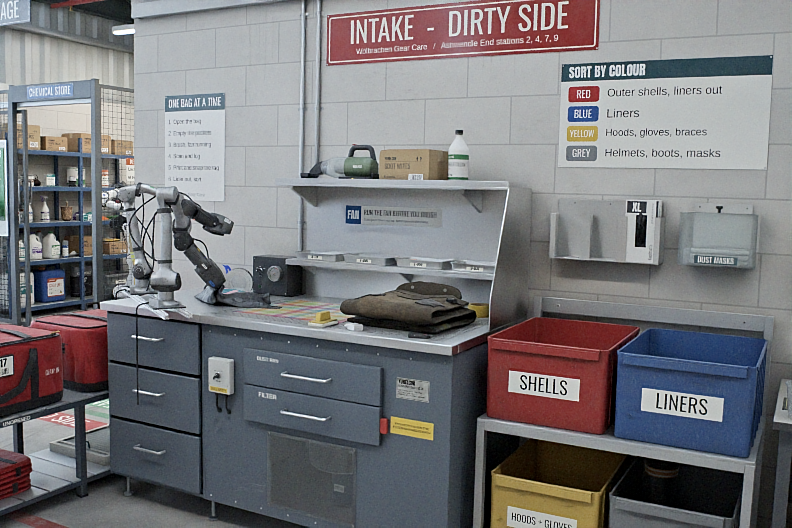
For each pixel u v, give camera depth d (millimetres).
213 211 4129
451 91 3444
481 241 3385
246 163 4002
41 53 8737
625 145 3110
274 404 3039
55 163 8782
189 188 4191
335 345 2911
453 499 2783
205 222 3645
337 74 3709
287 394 3005
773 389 2924
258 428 3114
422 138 3528
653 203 2985
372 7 3594
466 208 3406
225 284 3680
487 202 3359
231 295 3411
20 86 7025
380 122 3622
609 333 3117
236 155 4029
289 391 3012
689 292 3042
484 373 2966
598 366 2595
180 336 3247
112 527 3224
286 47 3833
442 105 3470
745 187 2917
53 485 3421
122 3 9626
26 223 7224
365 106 3652
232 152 4040
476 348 2877
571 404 2650
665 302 3088
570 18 3172
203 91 4099
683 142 3006
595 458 3182
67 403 3418
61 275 8579
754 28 2858
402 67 3547
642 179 3092
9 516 3289
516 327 3041
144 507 3439
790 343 2885
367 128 3656
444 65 3450
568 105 3204
